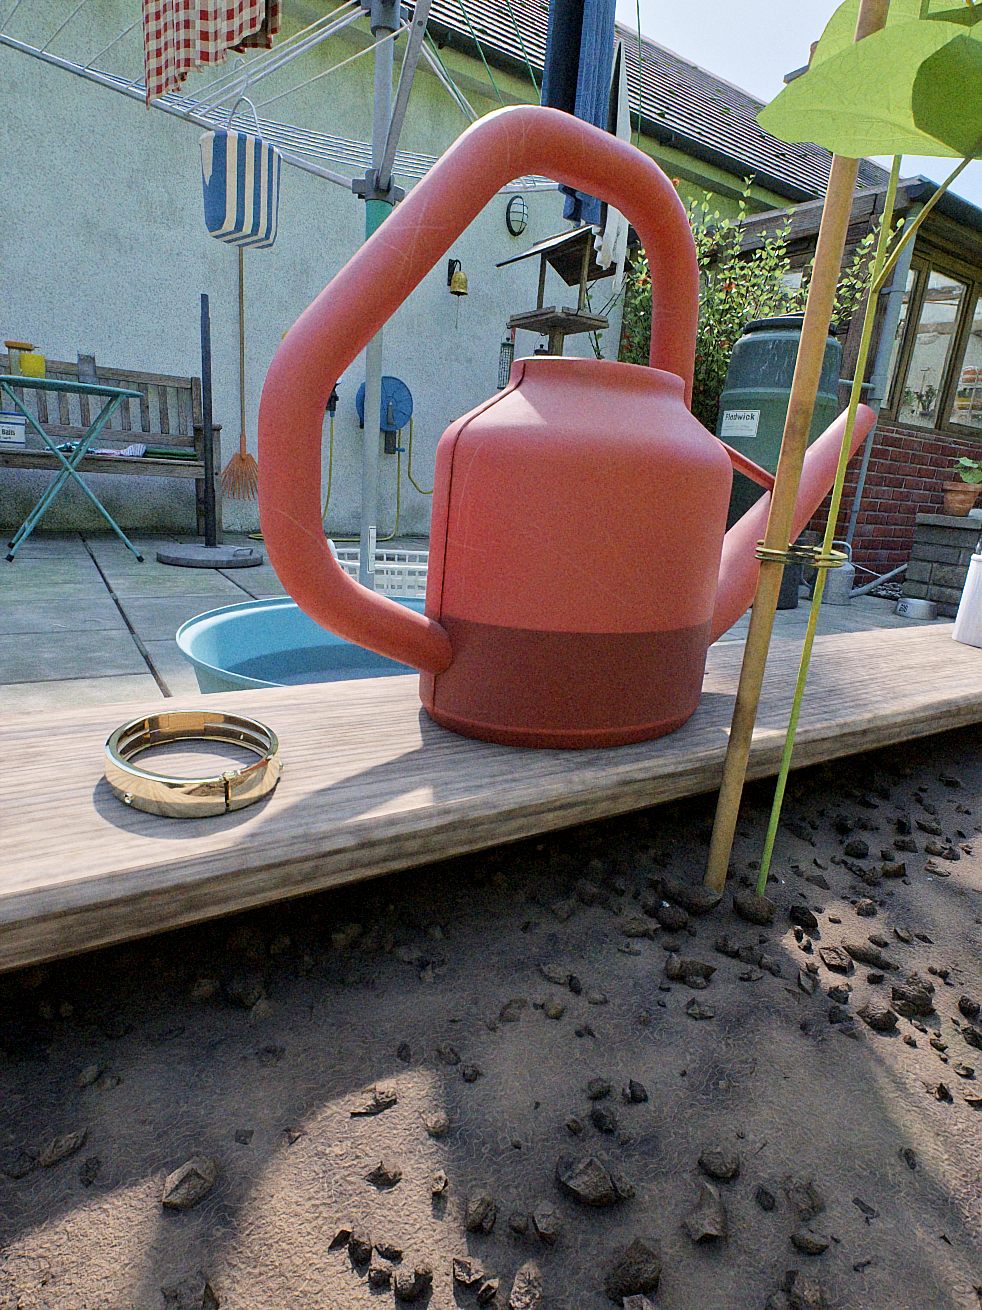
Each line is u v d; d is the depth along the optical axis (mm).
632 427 265
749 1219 166
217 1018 210
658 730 306
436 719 301
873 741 369
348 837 214
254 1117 176
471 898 277
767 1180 174
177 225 3815
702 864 313
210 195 1457
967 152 172
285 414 223
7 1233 146
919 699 405
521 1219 157
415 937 253
